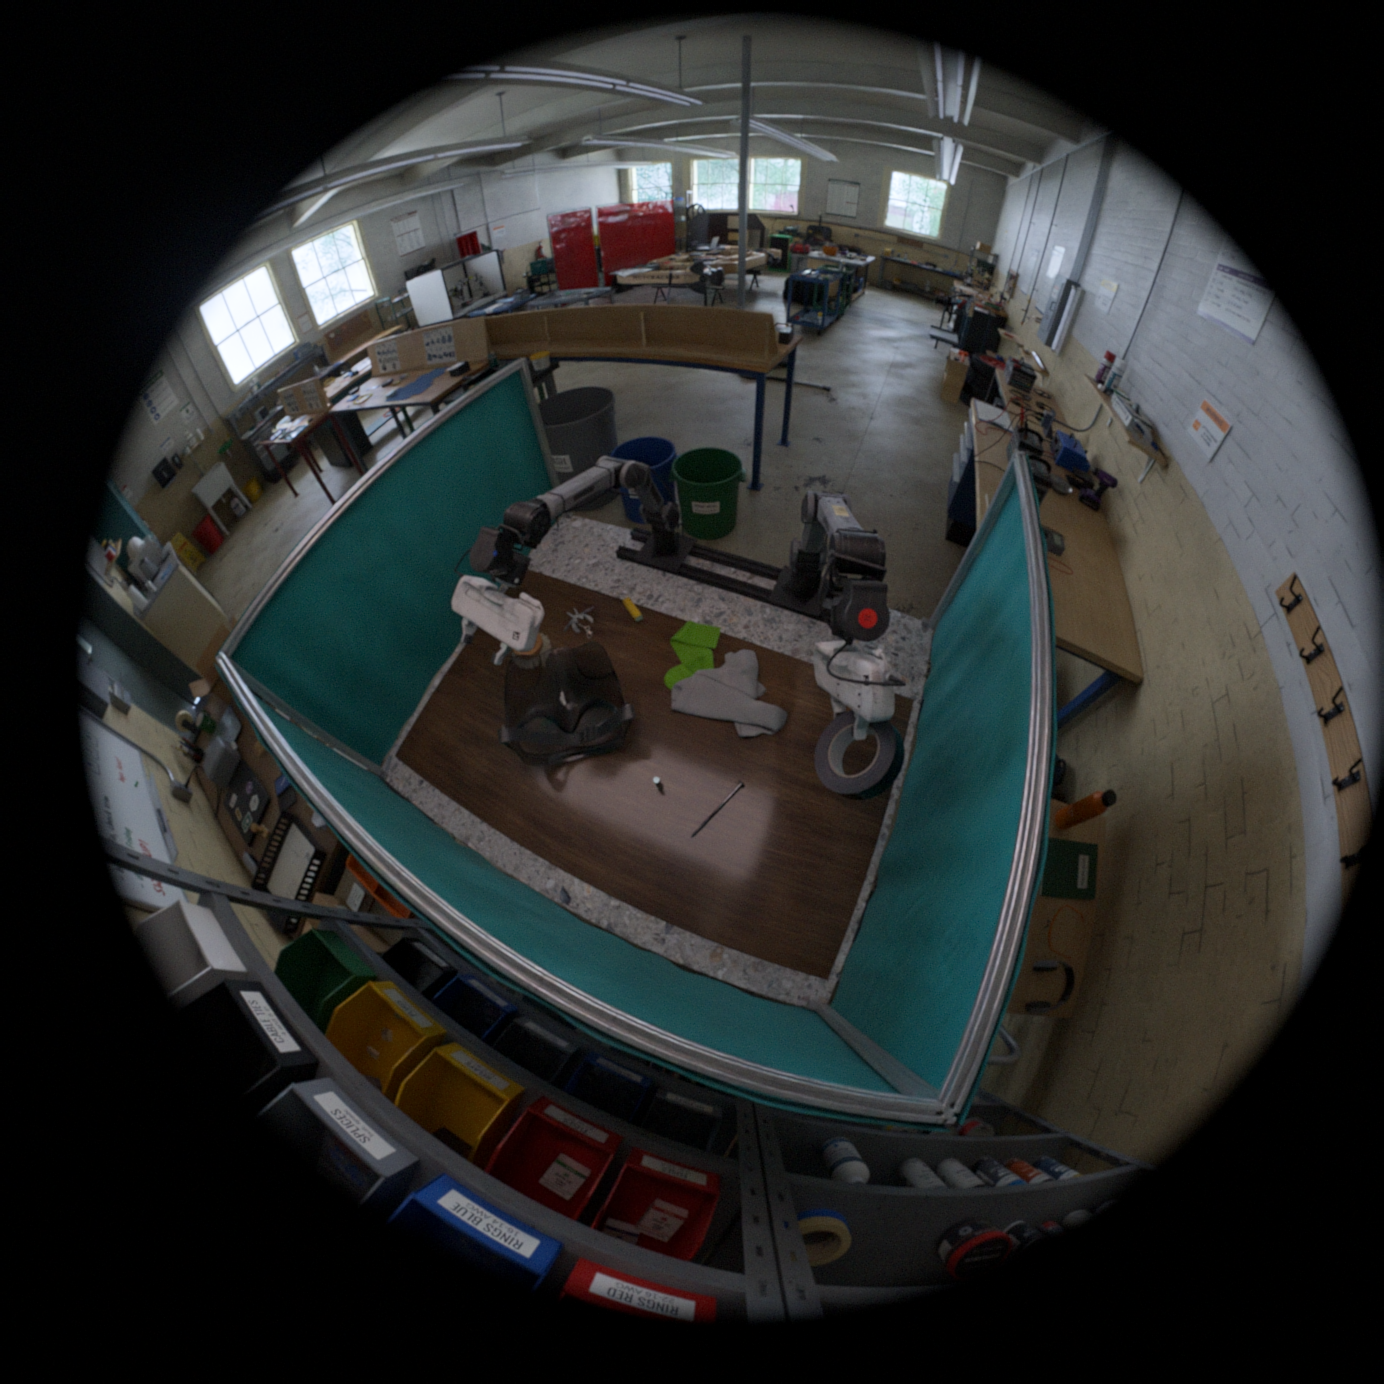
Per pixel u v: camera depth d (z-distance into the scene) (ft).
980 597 2.811
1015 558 2.206
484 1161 1.022
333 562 2.218
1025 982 2.956
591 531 4.562
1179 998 1.584
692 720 3.471
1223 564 2.580
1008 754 1.661
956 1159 1.641
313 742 2.206
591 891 2.787
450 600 3.525
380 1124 0.613
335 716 2.554
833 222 21.497
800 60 4.412
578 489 2.577
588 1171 1.155
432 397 7.018
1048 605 1.674
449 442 2.822
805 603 3.924
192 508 8.531
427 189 8.803
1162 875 2.508
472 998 2.317
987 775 1.808
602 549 4.417
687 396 11.856
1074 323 6.581
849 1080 1.072
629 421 11.068
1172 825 2.640
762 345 6.880
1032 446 5.221
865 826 3.052
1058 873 3.463
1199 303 2.209
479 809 3.031
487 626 2.390
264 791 3.220
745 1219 0.822
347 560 2.329
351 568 2.388
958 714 2.566
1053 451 6.065
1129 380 4.459
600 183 20.095
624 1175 1.177
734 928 2.686
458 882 1.679
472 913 1.383
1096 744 4.488
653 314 6.633
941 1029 1.104
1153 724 3.424
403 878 1.035
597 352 7.462
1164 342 3.264
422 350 7.916
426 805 3.013
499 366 7.815
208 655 3.658
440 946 2.559
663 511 3.697
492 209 14.908
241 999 0.598
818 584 4.019
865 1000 1.906
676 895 2.797
